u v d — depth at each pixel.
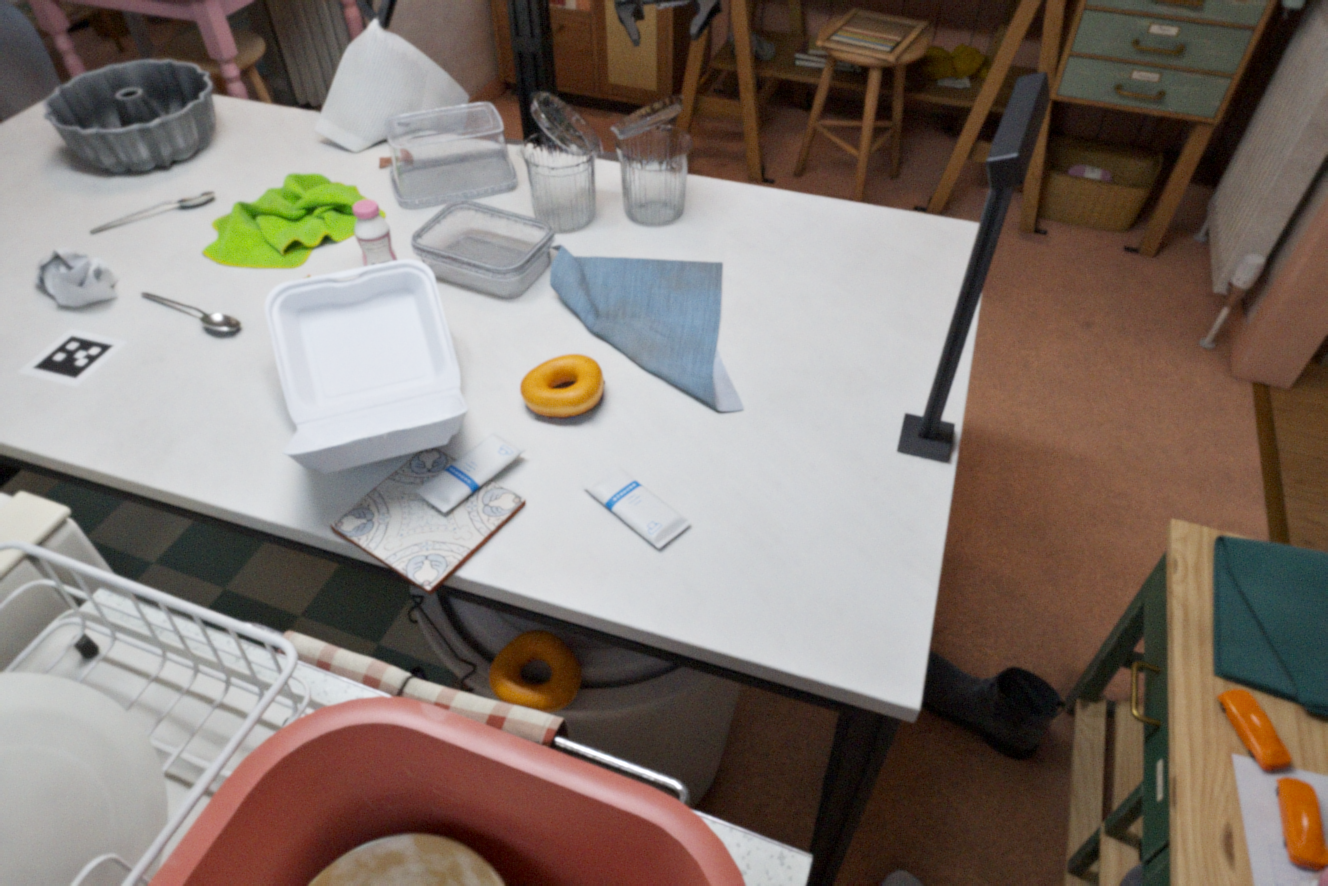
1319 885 0.834
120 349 1.176
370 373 1.116
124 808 0.564
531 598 0.905
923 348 1.172
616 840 0.532
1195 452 2.039
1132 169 2.744
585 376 1.072
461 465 0.997
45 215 1.404
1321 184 2.021
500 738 0.540
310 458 0.899
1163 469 2.002
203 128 1.503
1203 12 2.110
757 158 2.820
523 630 1.076
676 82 3.061
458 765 0.550
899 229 1.368
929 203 2.728
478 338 1.189
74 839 0.535
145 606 0.773
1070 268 2.541
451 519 0.961
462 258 1.218
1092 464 2.014
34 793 0.521
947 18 2.973
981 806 1.480
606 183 1.466
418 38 2.784
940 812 1.473
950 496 0.994
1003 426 2.099
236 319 1.207
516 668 1.002
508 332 1.198
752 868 0.621
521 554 0.940
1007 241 2.637
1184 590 1.179
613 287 1.264
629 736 1.115
